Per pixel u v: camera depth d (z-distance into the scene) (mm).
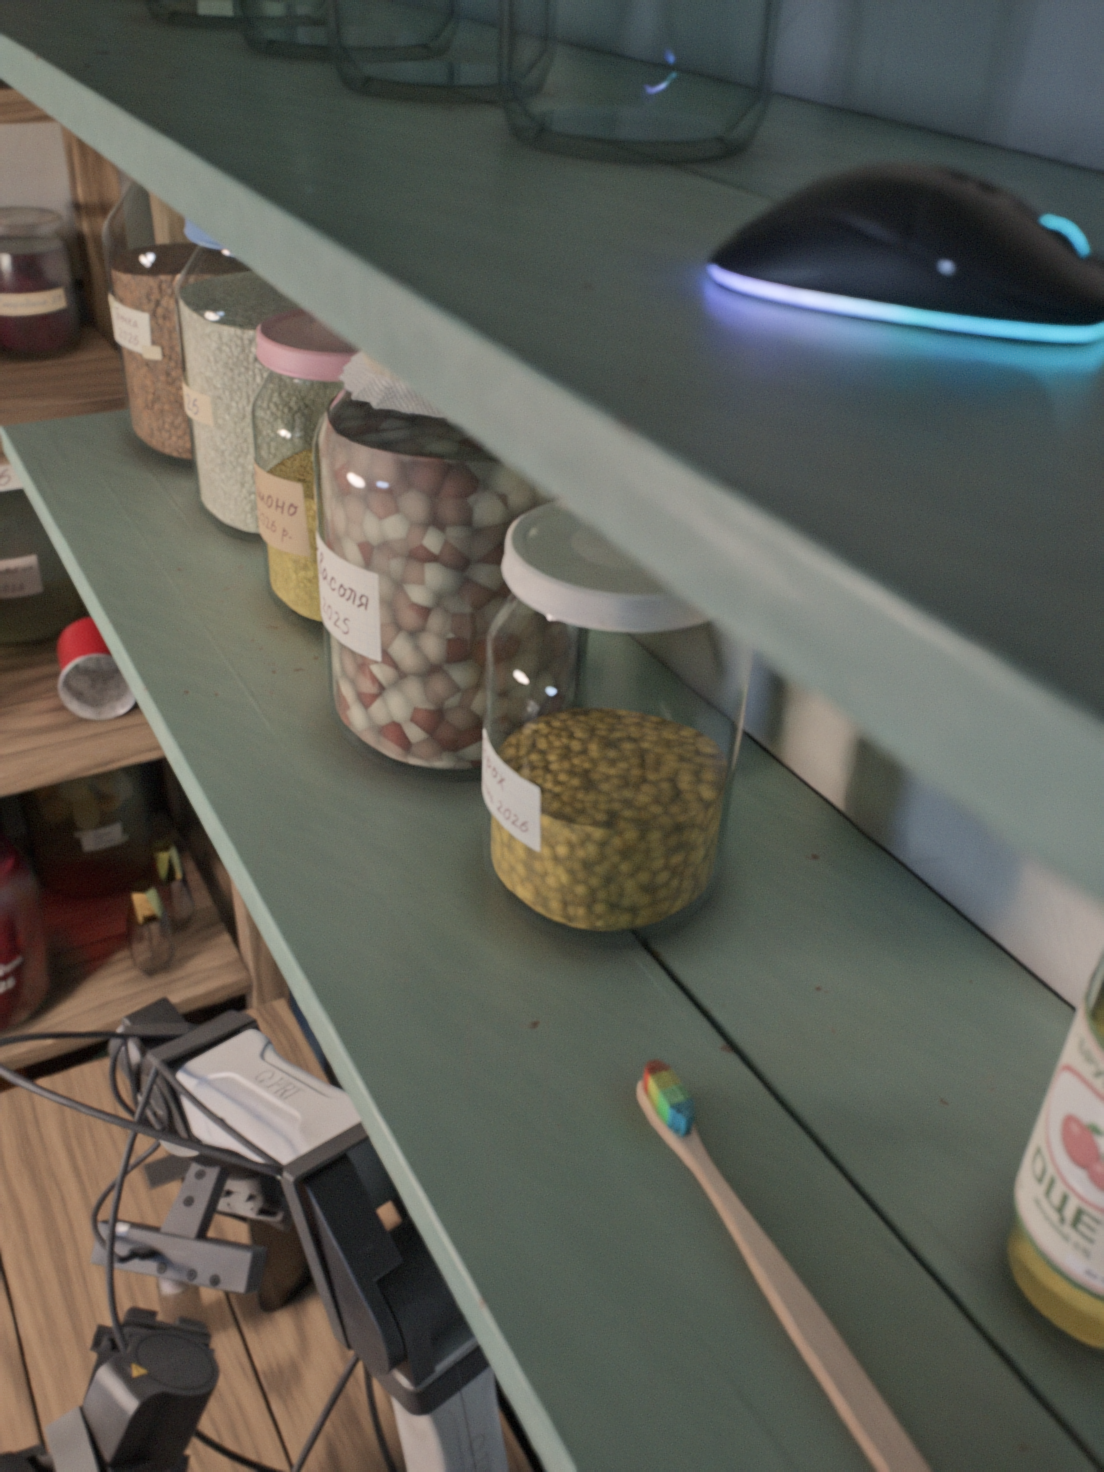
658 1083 466
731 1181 451
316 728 675
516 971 533
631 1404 384
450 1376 742
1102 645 157
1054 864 152
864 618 171
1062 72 434
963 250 255
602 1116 472
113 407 1248
